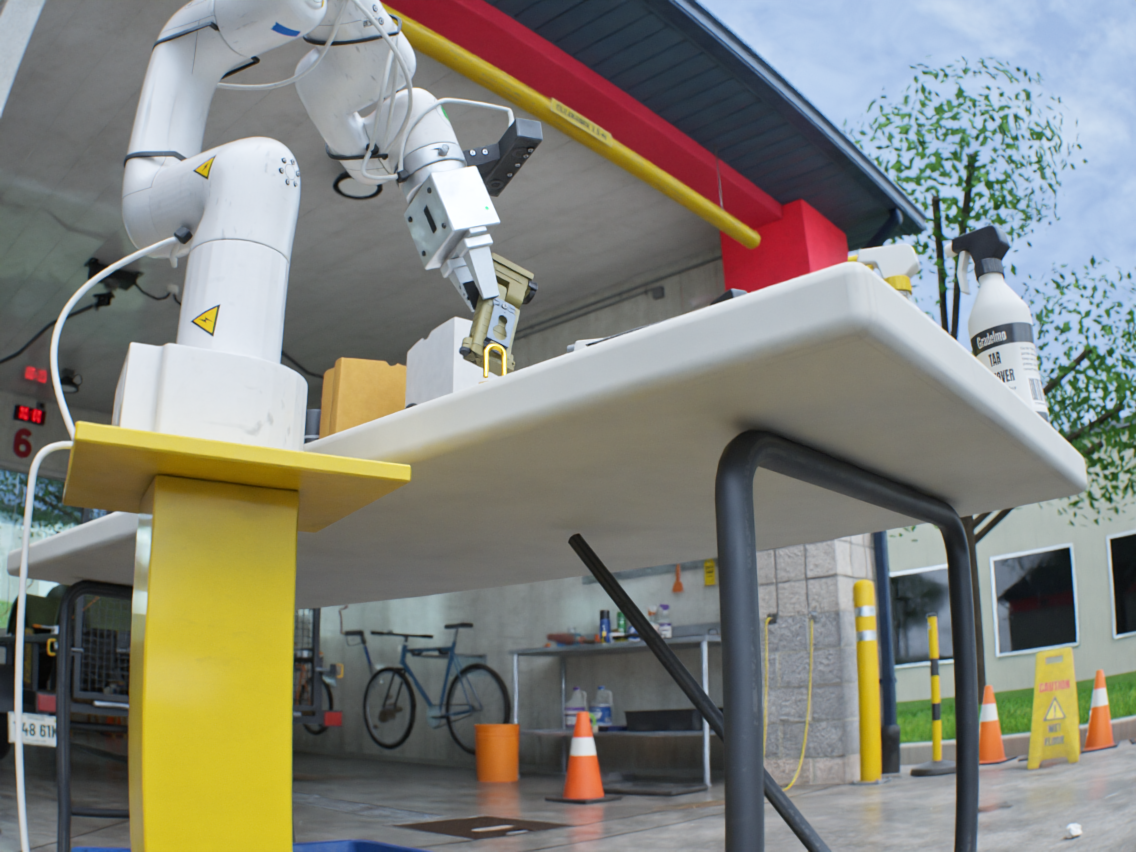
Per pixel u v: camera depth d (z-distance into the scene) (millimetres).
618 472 747
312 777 5784
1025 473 780
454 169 947
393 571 1281
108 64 4310
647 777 5906
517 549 1105
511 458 701
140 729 554
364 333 8038
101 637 4677
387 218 6119
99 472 588
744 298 522
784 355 503
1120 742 4318
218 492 608
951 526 884
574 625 6760
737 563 570
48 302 7122
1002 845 2270
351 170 978
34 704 4016
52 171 5242
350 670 8490
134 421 588
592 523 953
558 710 6696
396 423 720
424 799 4687
